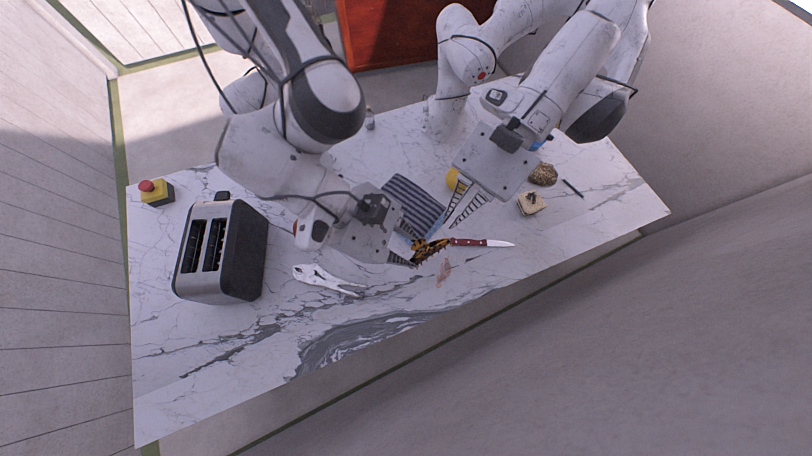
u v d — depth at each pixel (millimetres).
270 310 781
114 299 1376
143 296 786
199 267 645
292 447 850
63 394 1024
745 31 1054
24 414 904
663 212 943
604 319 577
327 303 793
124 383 1254
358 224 431
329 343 753
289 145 367
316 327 768
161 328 755
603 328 529
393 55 2097
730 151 1224
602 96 433
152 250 838
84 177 1503
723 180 1285
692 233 1036
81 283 1254
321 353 743
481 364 708
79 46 1873
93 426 1073
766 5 988
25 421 900
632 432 244
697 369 283
